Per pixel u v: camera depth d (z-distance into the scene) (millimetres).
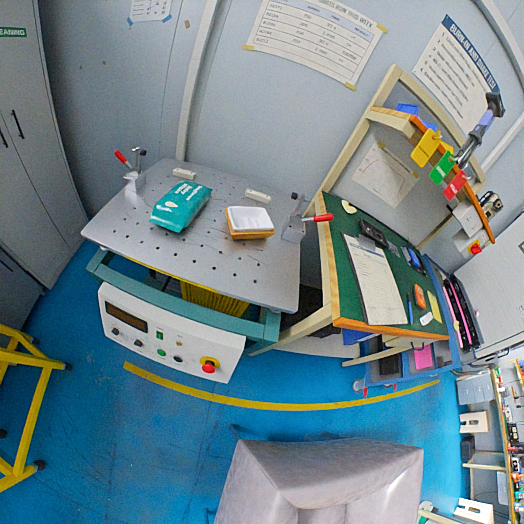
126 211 406
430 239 728
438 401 1031
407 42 168
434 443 663
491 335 424
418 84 246
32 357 263
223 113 550
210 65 382
